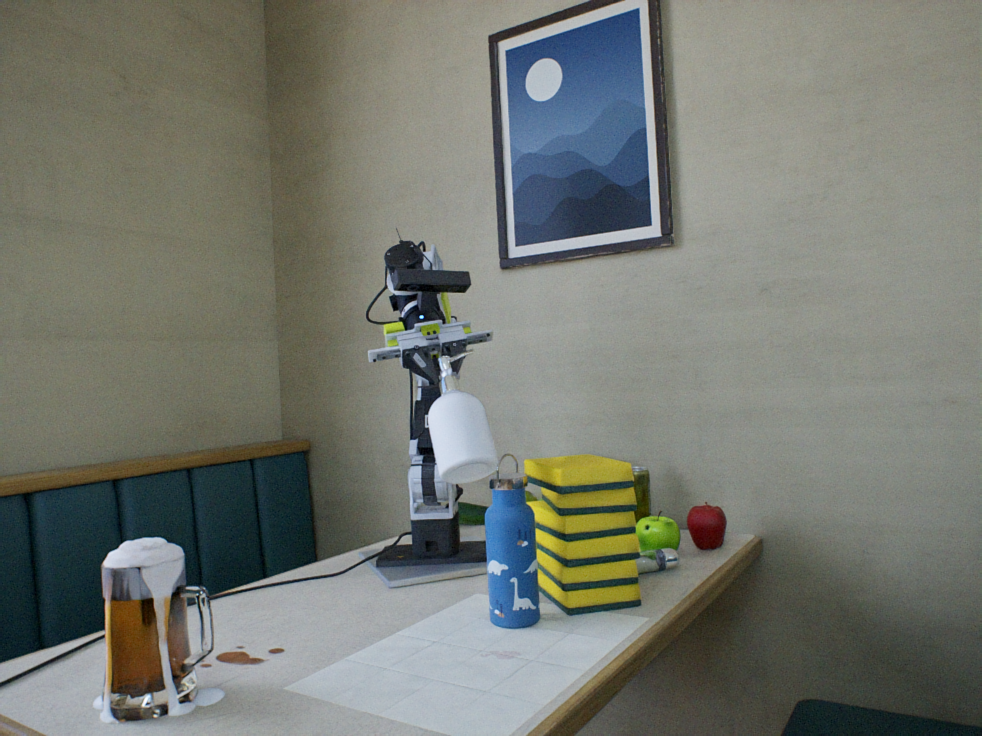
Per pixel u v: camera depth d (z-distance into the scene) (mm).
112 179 1798
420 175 1908
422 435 1381
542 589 1141
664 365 1564
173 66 1953
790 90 1418
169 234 1922
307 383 2144
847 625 1379
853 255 1364
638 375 1596
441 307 1394
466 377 1840
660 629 973
